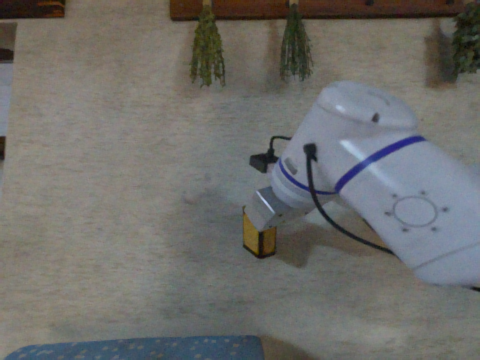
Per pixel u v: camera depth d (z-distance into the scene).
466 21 0.536
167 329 0.545
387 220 0.199
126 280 0.557
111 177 0.581
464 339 0.538
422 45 0.609
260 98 0.597
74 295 0.554
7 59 0.791
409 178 0.189
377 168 0.203
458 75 0.600
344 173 0.225
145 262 0.561
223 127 0.590
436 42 0.610
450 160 0.193
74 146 0.589
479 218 0.162
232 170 0.580
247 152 0.583
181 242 0.564
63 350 0.460
